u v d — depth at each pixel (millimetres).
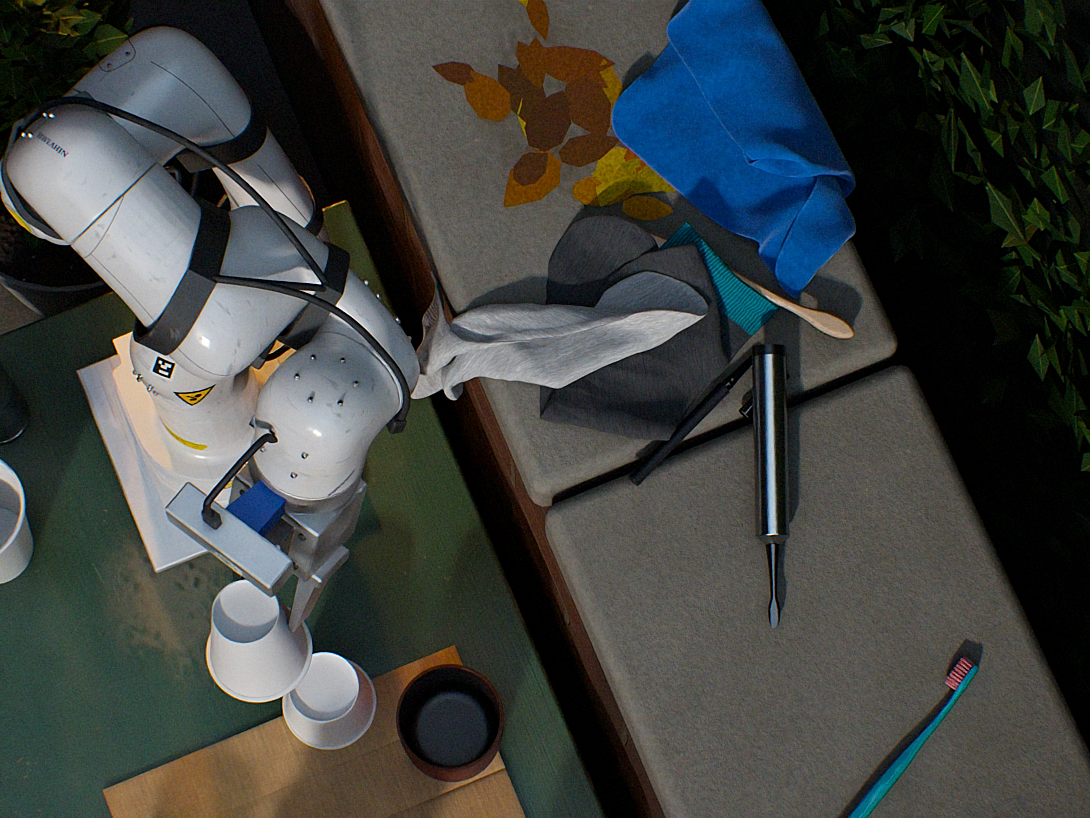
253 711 2453
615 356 2076
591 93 2135
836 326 2077
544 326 2073
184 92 2098
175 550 2476
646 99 2130
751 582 2049
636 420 2062
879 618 2043
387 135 2135
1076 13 2033
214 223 2022
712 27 2148
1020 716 2026
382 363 2053
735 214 2112
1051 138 2190
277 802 2431
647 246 2090
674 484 2067
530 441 2075
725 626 2042
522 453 2076
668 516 2061
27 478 2503
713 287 2082
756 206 2113
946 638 2040
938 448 2074
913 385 2086
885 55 2316
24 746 2446
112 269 2011
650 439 2061
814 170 2112
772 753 2020
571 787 2438
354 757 2440
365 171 2697
